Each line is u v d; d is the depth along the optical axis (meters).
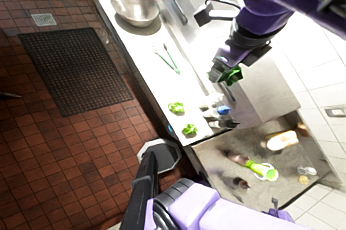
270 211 0.432
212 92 0.580
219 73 0.228
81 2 1.488
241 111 0.521
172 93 0.604
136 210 0.377
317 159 0.716
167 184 1.385
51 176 1.156
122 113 1.394
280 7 0.094
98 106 1.347
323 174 0.730
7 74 1.203
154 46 0.580
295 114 0.697
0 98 1.163
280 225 0.113
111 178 1.267
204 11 0.157
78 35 1.418
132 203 0.418
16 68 1.227
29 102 1.208
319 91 0.600
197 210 0.153
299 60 0.607
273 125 0.737
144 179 0.590
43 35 1.328
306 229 0.104
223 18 0.156
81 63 1.373
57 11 1.406
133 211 0.376
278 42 0.645
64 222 1.124
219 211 0.147
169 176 1.404
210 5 0.158
